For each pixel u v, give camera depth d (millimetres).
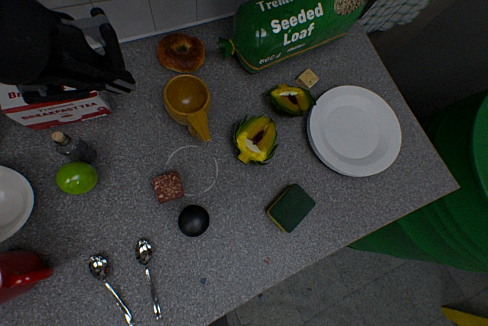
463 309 1502
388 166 573
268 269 511
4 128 497
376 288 1450
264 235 525
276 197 548
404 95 1590
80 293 454
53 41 226
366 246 1271
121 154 518
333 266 1439
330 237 547
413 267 1513
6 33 186
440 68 1369
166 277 479
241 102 588
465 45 1247
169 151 534
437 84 1408
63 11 469
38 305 443
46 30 208
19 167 485
